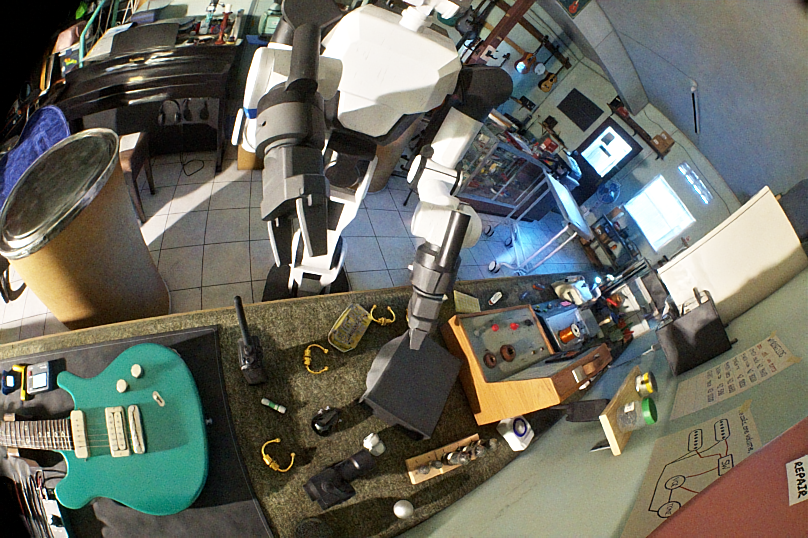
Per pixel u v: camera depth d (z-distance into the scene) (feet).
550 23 9.071
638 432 1.427
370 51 1.098
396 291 2.559
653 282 7.003
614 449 1.343
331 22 0.967
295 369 1.726
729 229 1.828
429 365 2.041
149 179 3.135
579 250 14.086
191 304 3.379
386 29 1.027
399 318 2.425
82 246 0.914
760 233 1.504
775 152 2.571
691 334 1.731
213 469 1.073
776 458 0.166
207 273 3.768
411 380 1.899
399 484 1.677
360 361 2.030
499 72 1.416
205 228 4.057
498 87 1.509
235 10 3.252
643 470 0.990
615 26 5.148
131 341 1.045
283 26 0.881
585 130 13.238
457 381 2.406
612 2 3.749
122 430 0.674
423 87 1.376
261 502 1.145
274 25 3.432
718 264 2.009
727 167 6.393
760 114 2.262
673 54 3.881
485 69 1.399
